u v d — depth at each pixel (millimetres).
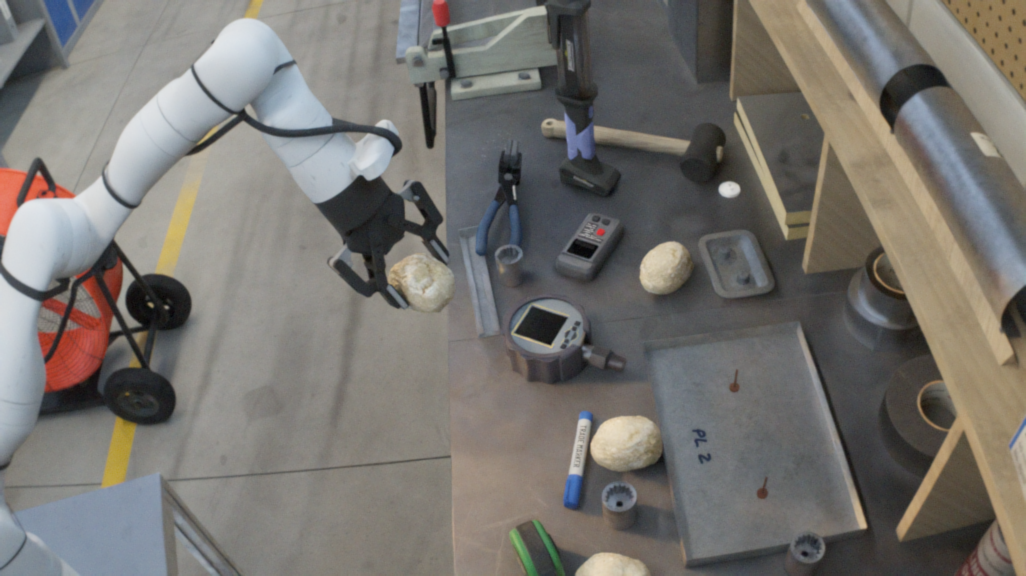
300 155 843
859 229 1152
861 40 1011
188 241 2714
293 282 2528
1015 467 674
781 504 974
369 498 2007
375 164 837
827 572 908
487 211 1322
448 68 1571
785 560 914
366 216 890
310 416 2187
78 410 2272
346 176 866
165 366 2354
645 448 994
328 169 854
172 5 4020
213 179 2927
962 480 817
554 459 1054
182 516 1362
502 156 1361
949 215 829
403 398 2199
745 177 1368
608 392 1114
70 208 859
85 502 1288
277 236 2677
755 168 1379
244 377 2298
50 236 820
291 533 1957
